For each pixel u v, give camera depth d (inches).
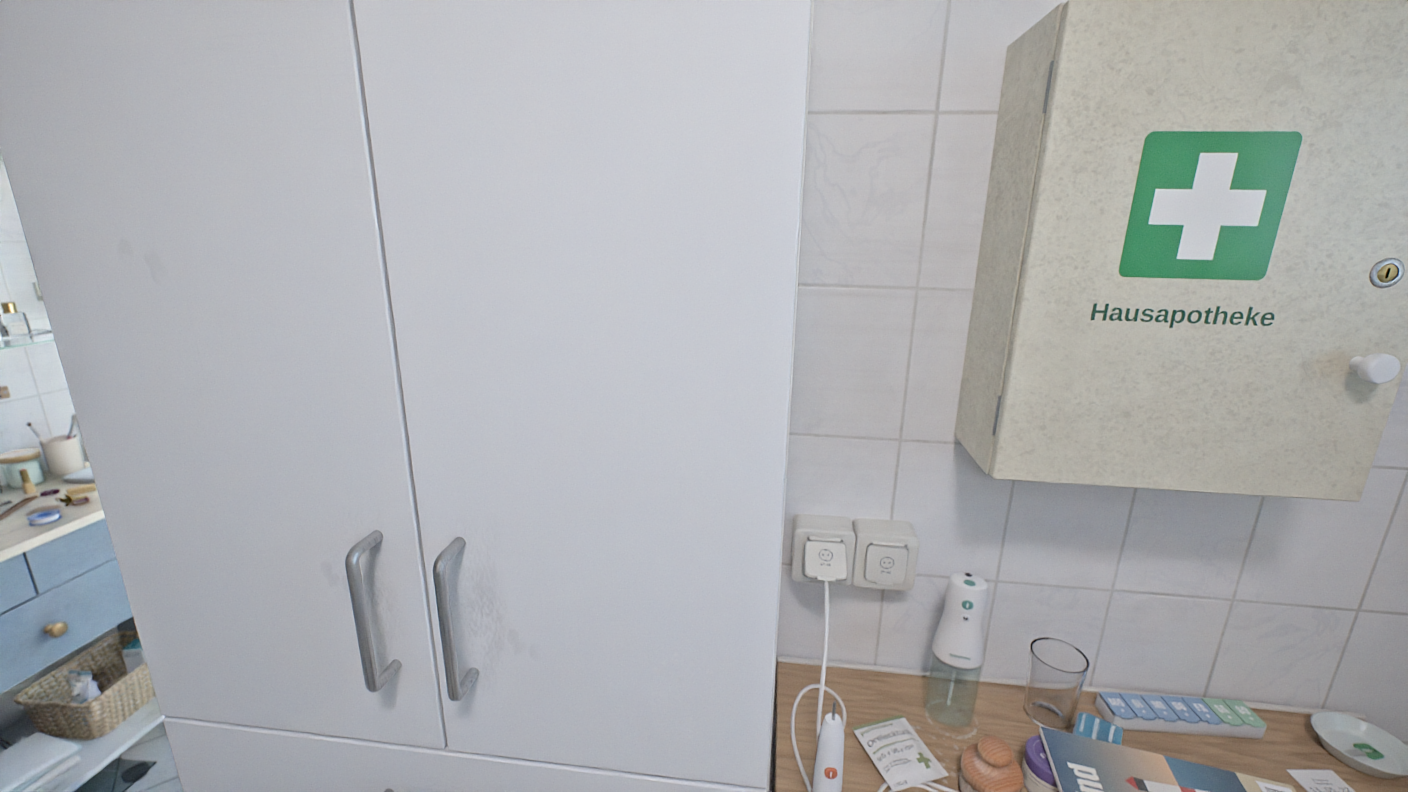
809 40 14.92
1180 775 26.33
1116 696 31.82
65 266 18.26
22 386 62.28
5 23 16.45
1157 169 21.45
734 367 16.60
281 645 21.34
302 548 20.07
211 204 17.15
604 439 17.66
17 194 17.80
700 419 17.13
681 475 17.68
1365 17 19.58
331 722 22.05
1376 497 29.26
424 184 16.26
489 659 20.38
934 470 31.58
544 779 21.55
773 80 14.55
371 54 15.51
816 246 29.23
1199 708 31.12
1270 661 32.19
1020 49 24.47
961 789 27.09
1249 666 32.41
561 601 19.39
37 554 51.79
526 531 18.84
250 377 18.53
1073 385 23.83
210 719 22.76
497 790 21.97
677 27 14.49
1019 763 28.82
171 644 21.96
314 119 16.14
